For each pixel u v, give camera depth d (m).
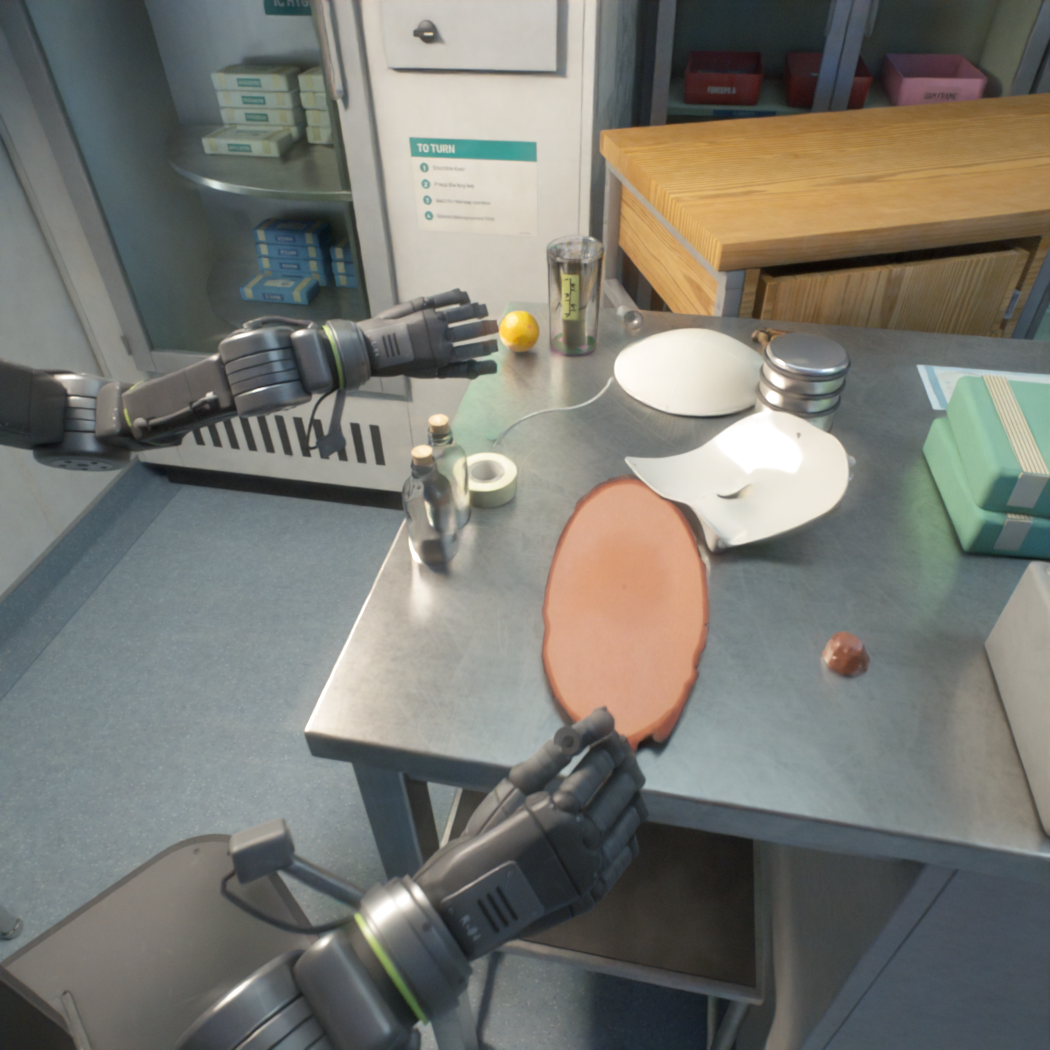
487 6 1.233
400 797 0.582
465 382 1.727
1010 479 0.580
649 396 0.797
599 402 0.805
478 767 0.493
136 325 1.775
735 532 0.633
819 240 0.919
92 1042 0.939
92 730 1.568
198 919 1.045
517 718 0.515
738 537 0.630
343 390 0.723
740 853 0.950
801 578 0.608
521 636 0.569
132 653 1.719
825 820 0.457
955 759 0.485
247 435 1.957
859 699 0.521
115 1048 0.934
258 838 0.345
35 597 1.803
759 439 0.687
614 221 1.346
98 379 0.809
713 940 0.875
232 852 0.340
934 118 1.284
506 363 0.870
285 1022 0.317
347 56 1.320
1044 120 1.259
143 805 1.442
